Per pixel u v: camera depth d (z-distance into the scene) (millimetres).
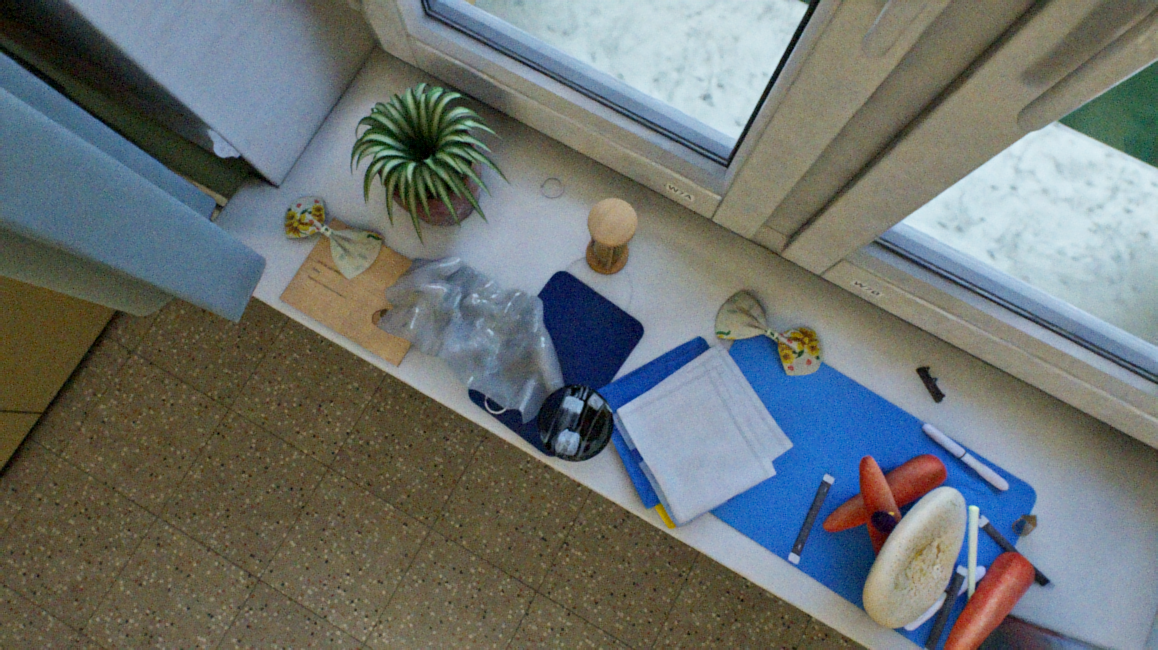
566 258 822
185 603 1517
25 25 702
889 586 655
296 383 1619
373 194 838
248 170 849
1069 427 782
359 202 836
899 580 662
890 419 781
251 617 1512
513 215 833
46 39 716
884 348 800
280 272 817
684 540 756
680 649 1500
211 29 630
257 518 1555
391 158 682
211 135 697
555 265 820
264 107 750
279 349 1636
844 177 602
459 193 707
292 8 713
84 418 1601
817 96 488
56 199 489
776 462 770
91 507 1559
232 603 1517
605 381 787
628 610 1516
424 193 691
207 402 1609
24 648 1498
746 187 667
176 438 1592
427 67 806
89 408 1606
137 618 1511
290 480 1573
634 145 728
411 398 1612
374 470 1578
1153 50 272
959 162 474
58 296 1409
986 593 704
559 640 1503
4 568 1532
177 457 1583
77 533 1548
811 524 750
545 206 836
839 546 752
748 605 1519
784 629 1509
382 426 1599
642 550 1543
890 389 790
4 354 1361
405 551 1541
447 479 1574
